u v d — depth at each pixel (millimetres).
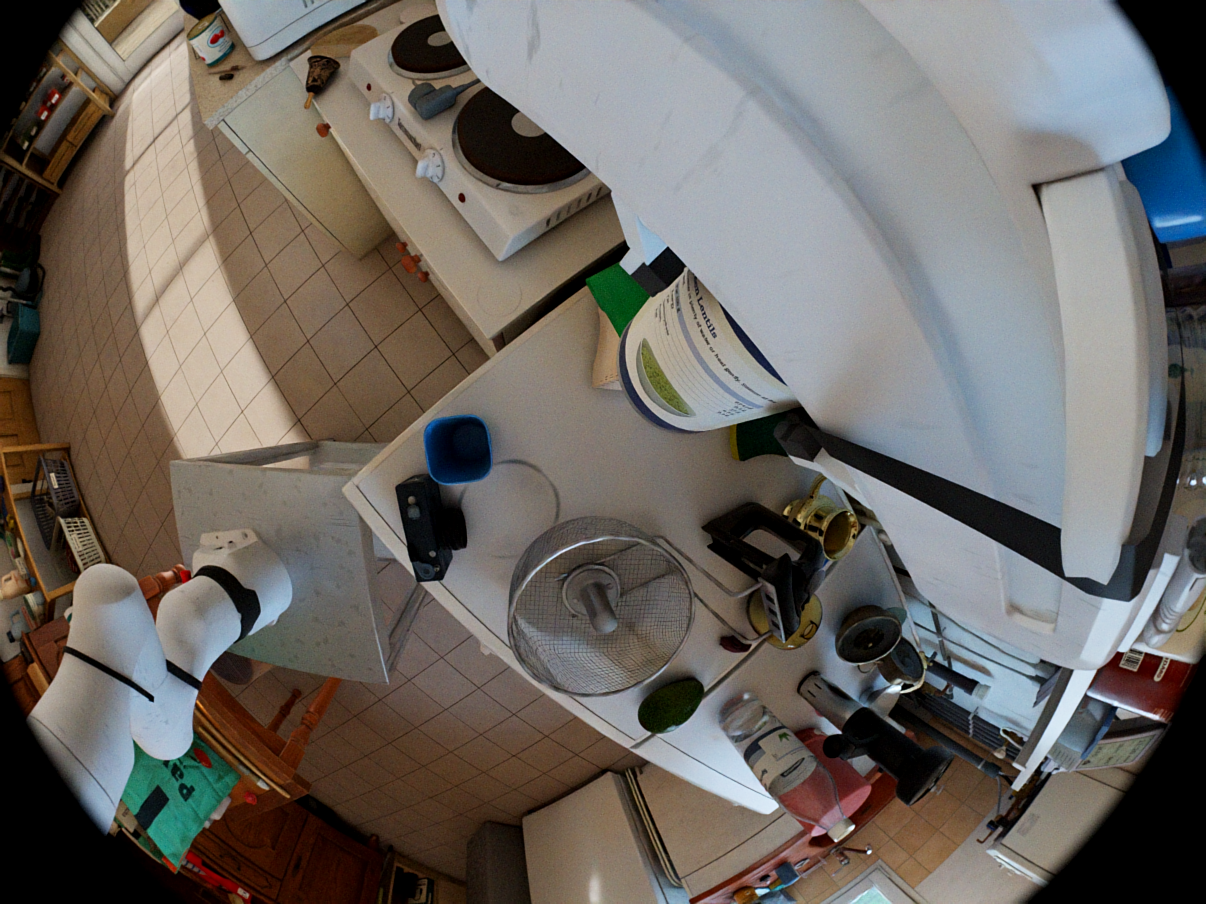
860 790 352
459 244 434
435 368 1224
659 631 442
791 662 534
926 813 546
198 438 996
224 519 445
